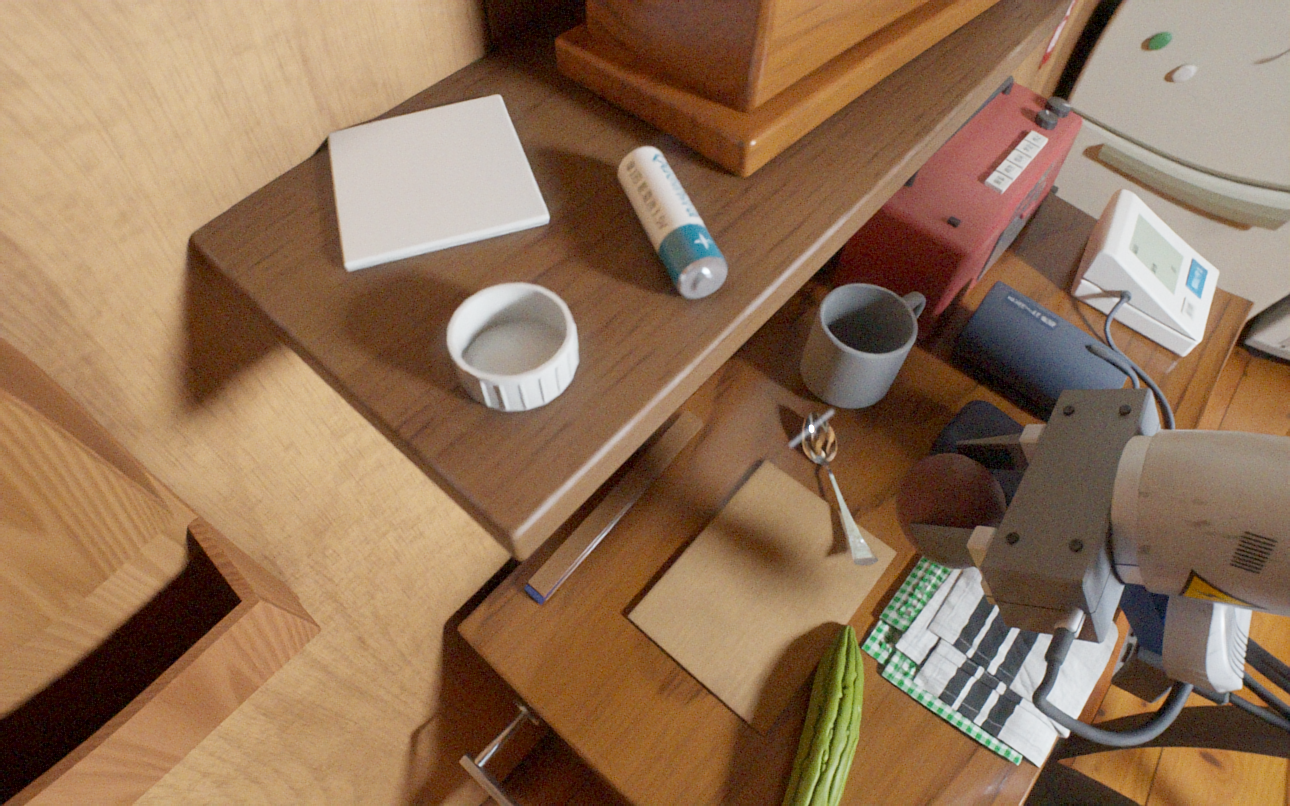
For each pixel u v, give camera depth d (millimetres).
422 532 430
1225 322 677
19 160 159
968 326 607
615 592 538
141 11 160
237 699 305
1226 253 1383
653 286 191
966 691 479
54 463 159
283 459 300
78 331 194
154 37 166
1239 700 328
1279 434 1446
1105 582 280
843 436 610
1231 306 690
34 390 163
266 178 219
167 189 194
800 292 704
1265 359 1562
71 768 215
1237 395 1505
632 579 543
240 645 262
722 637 513
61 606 199
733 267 195
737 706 486
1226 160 1286
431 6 228
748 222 205
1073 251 734
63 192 170
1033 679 474
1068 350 568
